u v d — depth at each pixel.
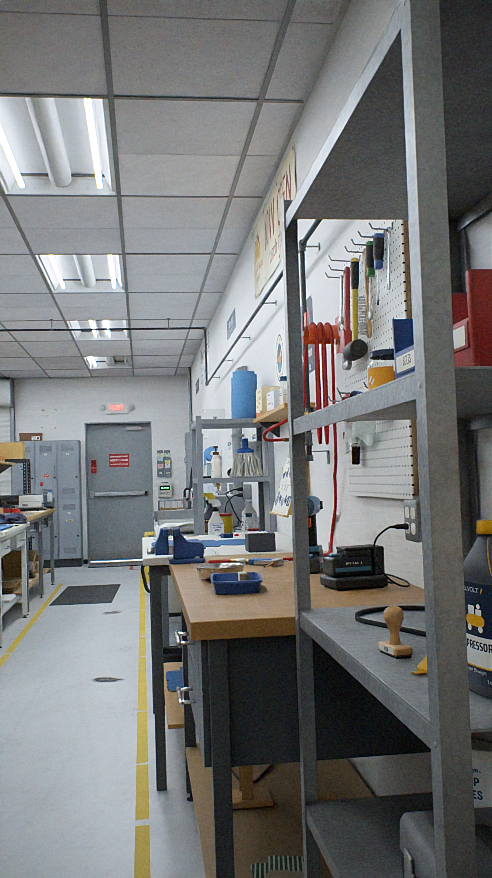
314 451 3.318
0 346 9.682
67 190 4.644
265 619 1.852
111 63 3.205
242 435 6.008
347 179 1.624
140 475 12.951
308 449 3.326
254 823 2.504
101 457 12.893
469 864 0.936
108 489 12.883
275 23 2.960
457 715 0.942
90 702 4.712
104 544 12.836
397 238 2.314
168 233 5.445
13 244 5.568
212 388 8.576
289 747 1.910
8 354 10.300
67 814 3.139
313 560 2.635
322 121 3.289
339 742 1.925
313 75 3.341
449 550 0.950
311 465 3.682
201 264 6.252
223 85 3.414
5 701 4.796
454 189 1.703
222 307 7.345
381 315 2.486
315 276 3.494
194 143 3.984
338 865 1.513
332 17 2.927
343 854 1.556
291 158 3.916
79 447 12.434
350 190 1.688
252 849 2.330
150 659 5.781
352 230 2.879
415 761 2.355
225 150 4.082
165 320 8.413
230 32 3.009
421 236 0.963
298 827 2.465
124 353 10.525
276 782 2.830
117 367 11.891
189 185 4.553
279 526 4.593
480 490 1.850
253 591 2.235
